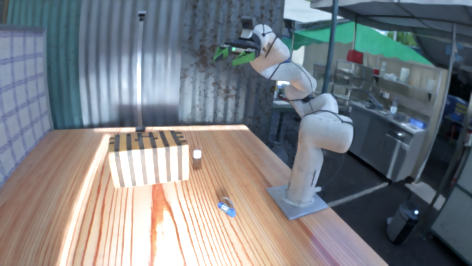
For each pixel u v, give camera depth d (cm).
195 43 127.6
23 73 67.1
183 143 75.9
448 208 109.7
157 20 115.6
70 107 116.1
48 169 67.3
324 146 59.9
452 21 145.4
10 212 39.1
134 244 47.1
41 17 88.1
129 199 63.9
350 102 296.4
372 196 206.5
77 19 99.0
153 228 54.2
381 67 292.7
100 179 70.5
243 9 127.4
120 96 125.1
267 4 130.9
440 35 314.4
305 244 52.7
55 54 101.4
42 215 44.9
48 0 85.4
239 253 49.6
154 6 112.5
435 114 202.5
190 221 59.4
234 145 113.0
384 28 358.6
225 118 153.0
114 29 109.2
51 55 99.4
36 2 81.4
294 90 86.6
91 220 50.8
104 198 61.4
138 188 70.3
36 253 31.9
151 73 127.4
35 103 81.7
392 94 264.1
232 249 50.7
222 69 140.0
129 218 55.8
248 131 133.6
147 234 51.5
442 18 160.7
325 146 59.6
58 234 41.3
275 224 60.9
